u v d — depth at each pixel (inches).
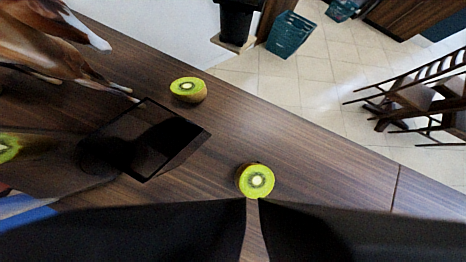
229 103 8.15
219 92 8.31
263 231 2.09
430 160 57.46
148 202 5.86
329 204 6.95
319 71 66.26
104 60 7.93
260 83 58.34
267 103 8.55
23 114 6.34
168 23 31.20
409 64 79.38
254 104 8.38
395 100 45.66
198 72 8.60
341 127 56.53
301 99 58.59
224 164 6.88
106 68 7.77
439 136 62.92
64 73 4.01
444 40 95.74
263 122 8.04
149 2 25.66
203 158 6.83
